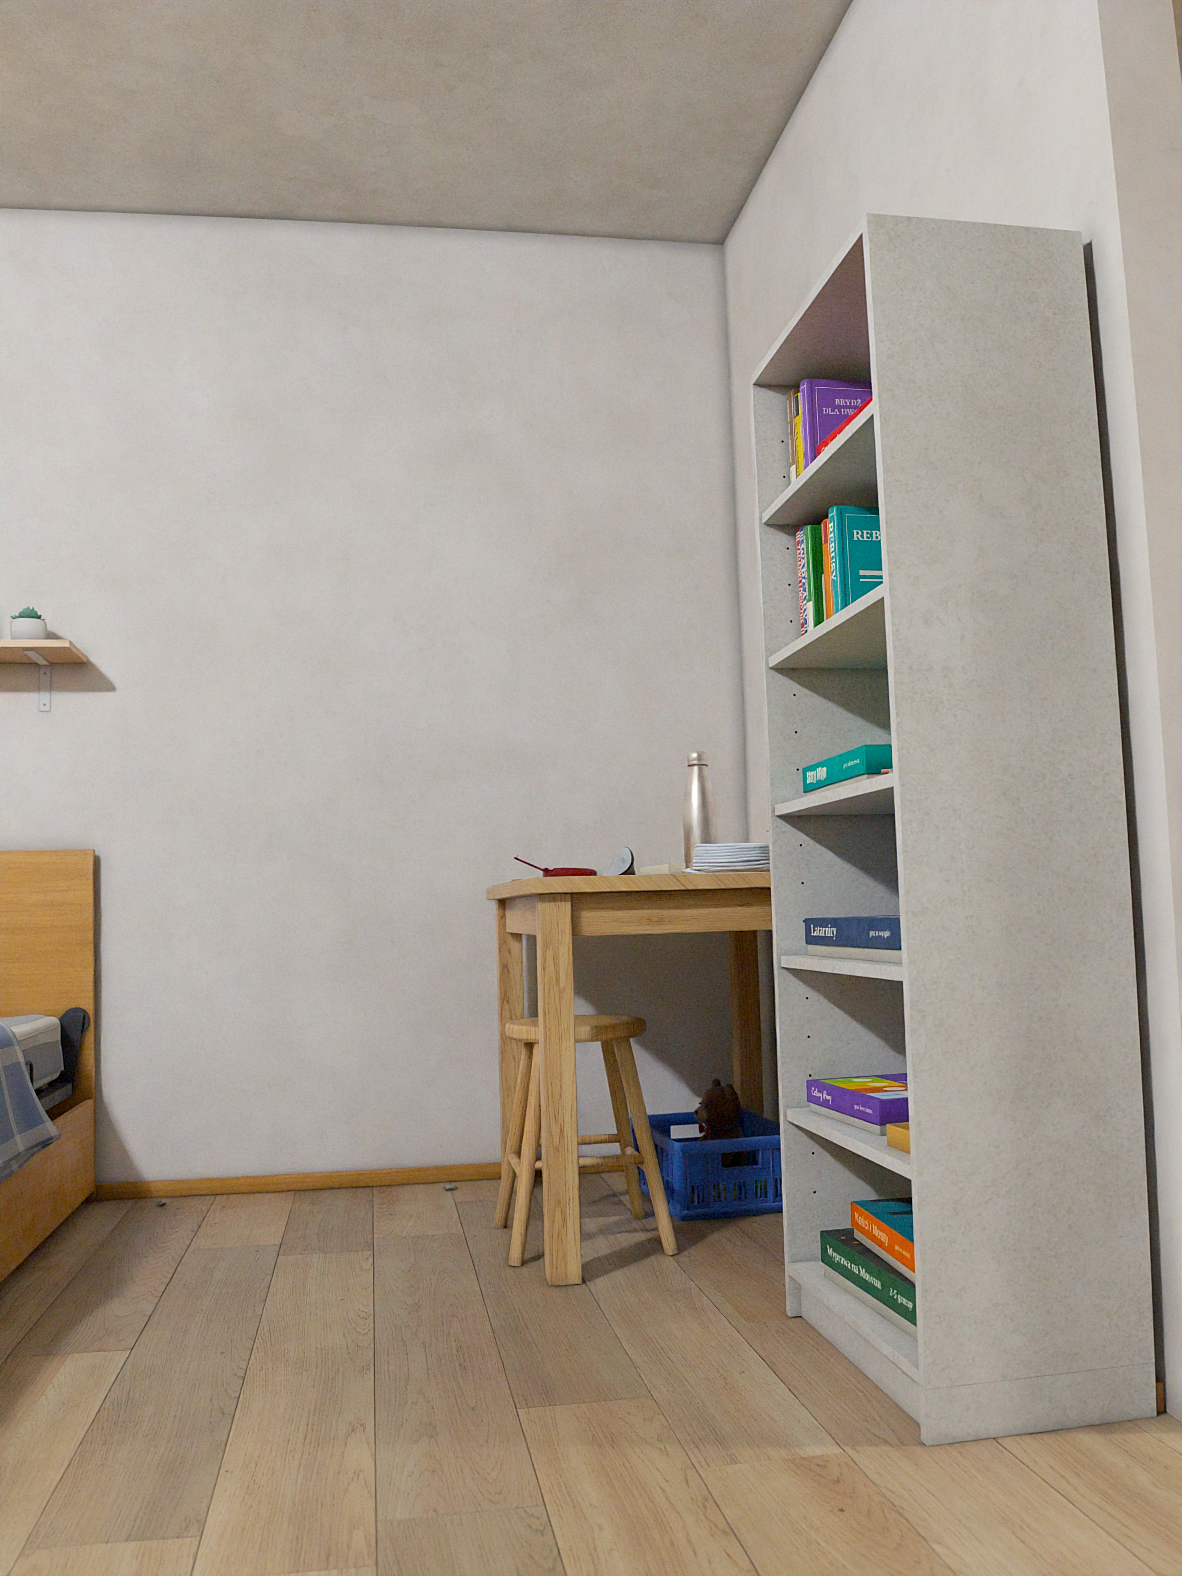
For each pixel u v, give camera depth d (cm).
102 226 330.0
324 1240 265.0
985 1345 157.1
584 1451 156.9
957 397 168.6
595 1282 230.2
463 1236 265.9
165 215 333.1
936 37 221.4
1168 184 170.6
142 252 331.1
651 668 343.7
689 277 356.2
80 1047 306.9
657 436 350.1
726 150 312.6
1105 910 165.3
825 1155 210.4
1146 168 170.2
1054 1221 160.1
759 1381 179.0
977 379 169.3
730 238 351.5
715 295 357.0
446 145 307.3
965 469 167.8
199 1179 311.1
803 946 213.1
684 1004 336.7
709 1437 160.2
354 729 328.9
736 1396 173.7
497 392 343.7
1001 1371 157.2
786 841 214.3
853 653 205.6
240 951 319.0
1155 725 163.7
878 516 199.6
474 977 328.2
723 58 277.3
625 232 350.7
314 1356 194.0
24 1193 243.0
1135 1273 161.3
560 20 263.6
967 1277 157.5
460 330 343.6
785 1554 129.6
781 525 219.5
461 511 339.0
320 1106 318.8
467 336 343.8
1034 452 169.7
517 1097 270.1
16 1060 240.2
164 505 326.1
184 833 319.4
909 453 166.6
